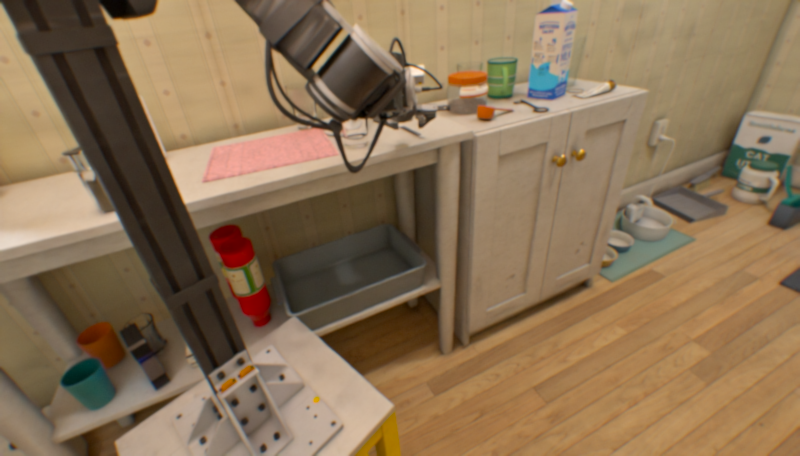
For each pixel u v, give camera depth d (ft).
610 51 4.602
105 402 2.686
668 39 4.959
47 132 2.619
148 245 1.287
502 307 3.987
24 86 2.463
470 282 3.579
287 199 2.474
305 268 3.780
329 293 3.519
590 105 3.207
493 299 3.893
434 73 3.705
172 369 2.927
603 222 4.101
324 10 1.109
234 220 3.490
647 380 3.582
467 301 3.756
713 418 3.226
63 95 1.011
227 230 3.090
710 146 6.693
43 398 3.458
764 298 4.321
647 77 5.117
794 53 5.916
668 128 5.876
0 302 2.960
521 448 3.159
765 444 3.015
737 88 6.225
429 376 3.839
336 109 1.212
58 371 3.406
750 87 6.388
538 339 4.115
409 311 4.665
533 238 3.694
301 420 1.960
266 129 3.250
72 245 2.047
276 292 3.225
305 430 1.912
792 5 5.790
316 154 2.529
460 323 4.057
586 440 3.166
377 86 1.250
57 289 3.097
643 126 5.572
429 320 4.505
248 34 2.878
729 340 3.881
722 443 3.051
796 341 3.798
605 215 4.055
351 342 4.321
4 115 2.484
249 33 2.878
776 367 3.577
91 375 2.552
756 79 6.357
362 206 4.039
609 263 4.970
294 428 1.926
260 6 1.134
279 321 3.274
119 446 1.962
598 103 3.237
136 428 2.041
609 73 4.765
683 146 6.302
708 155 6.806
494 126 2.937
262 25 1.124
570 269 4.292
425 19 3.424
